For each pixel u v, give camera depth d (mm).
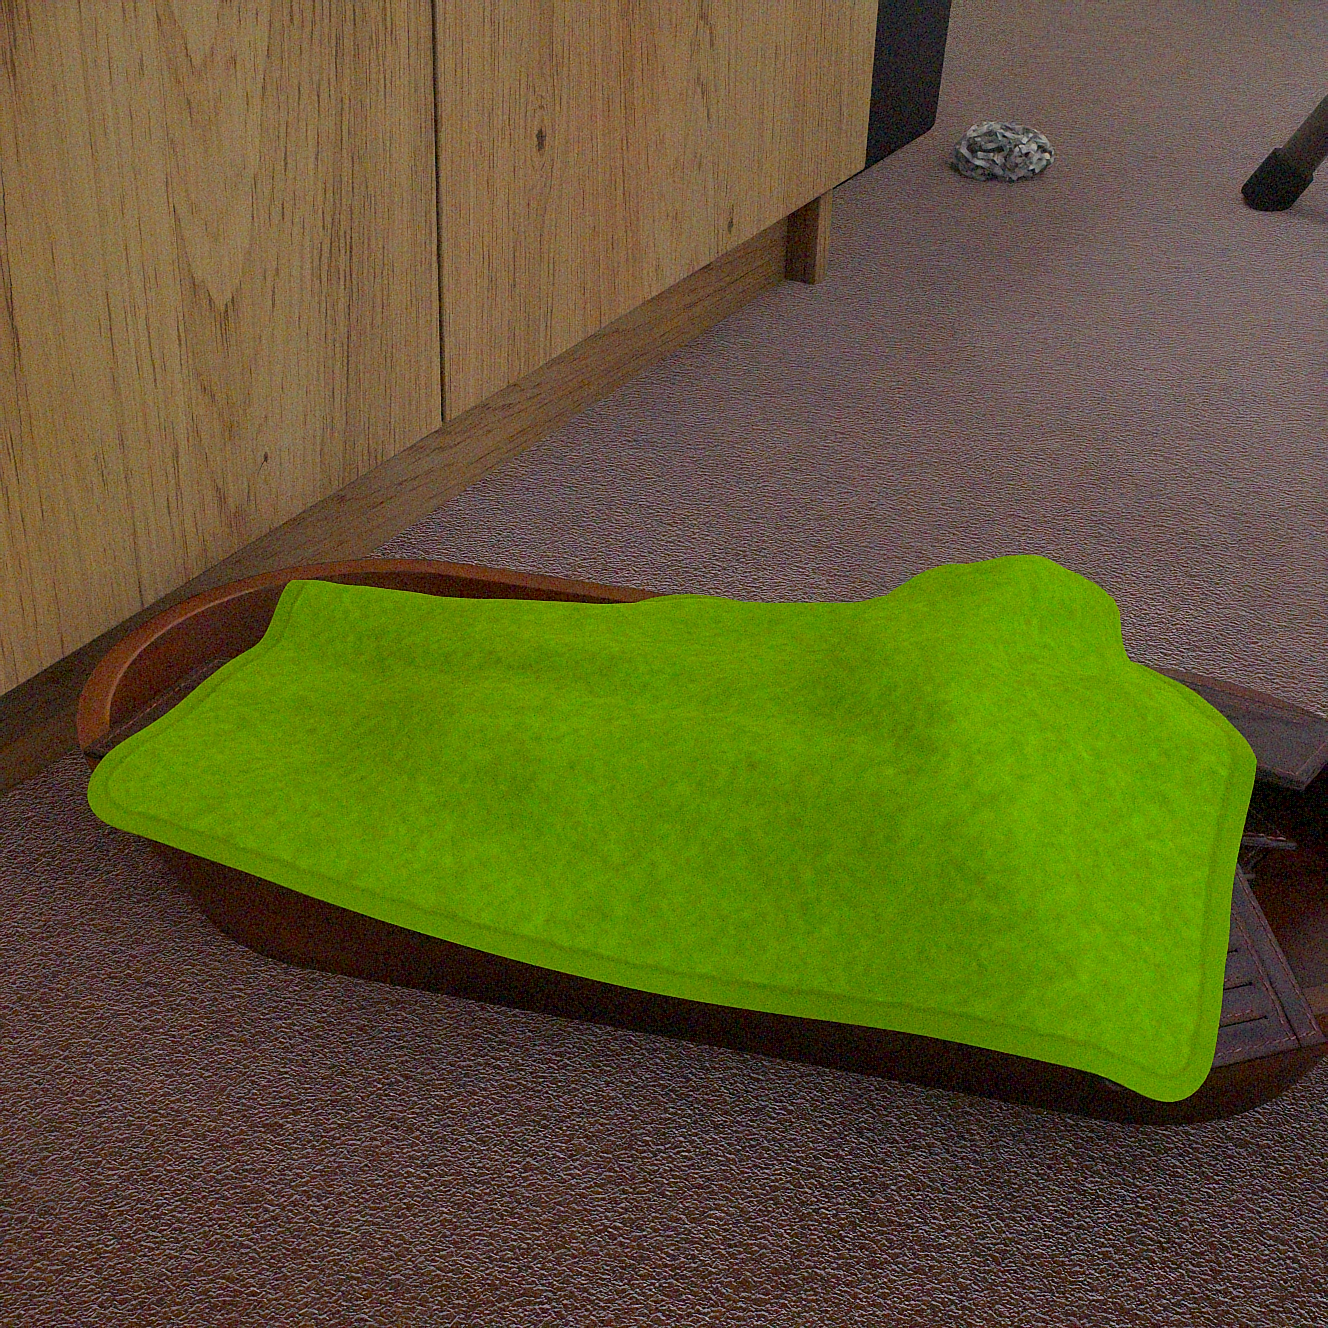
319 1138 636
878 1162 634
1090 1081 633
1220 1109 647
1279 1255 607
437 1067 665
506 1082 660
